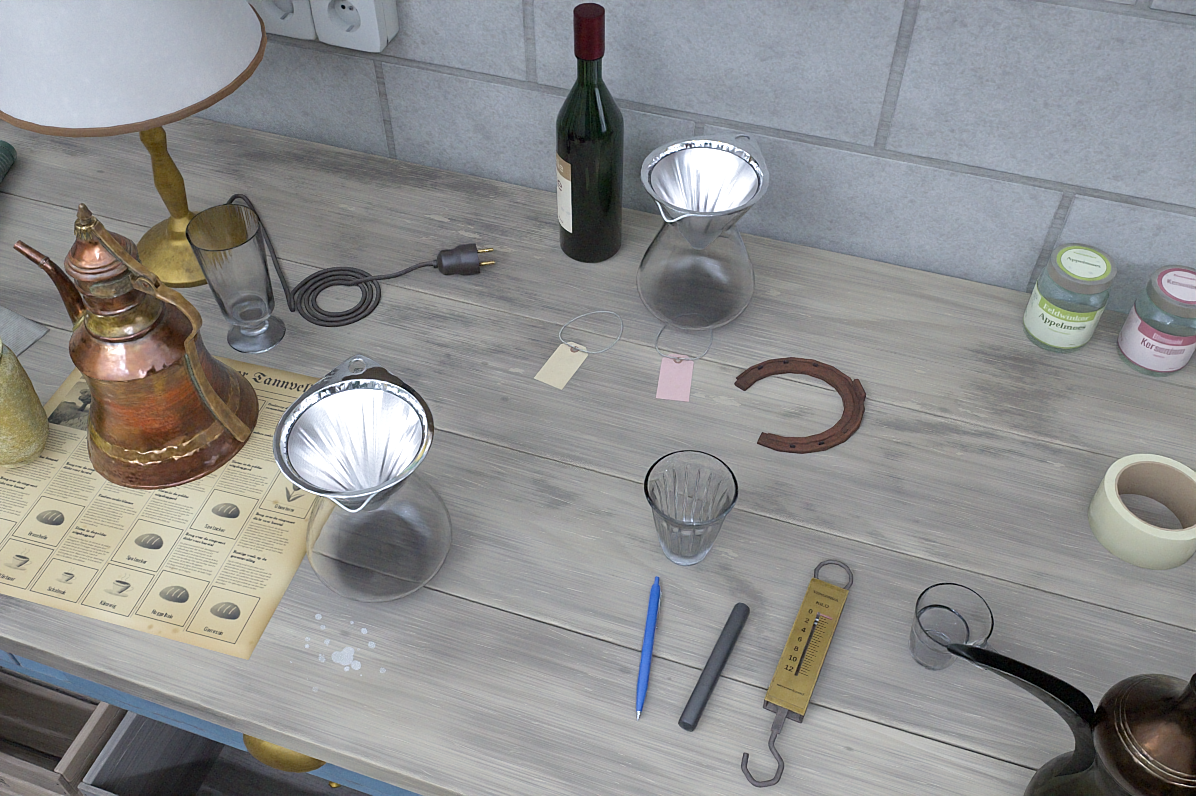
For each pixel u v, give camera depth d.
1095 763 0.779
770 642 0.981
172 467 1.090
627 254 1.323
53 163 1.445
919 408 1.161
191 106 1.064
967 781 0.897
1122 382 1.184
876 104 1.179
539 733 0.926
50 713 1.855
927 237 1.277
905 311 1.257
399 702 0.944
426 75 1.346
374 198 1.395
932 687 0.952
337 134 1.462
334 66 1.382
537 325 1.244
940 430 1.141
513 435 1.139
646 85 1.255
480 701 0.945
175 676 0.961
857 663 0.967
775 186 1.296
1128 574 1.026
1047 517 1.069
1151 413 1.155
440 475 1.105
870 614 0.999
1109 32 1.049
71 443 1.134
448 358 1.211
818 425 1.146
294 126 1.476
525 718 0.934
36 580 1.026
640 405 1.165
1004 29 1.079
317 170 1.433
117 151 1.462
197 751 1.733
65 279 1.030
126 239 0.994
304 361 1.209
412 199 1.393
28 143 1.474
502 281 1.293
